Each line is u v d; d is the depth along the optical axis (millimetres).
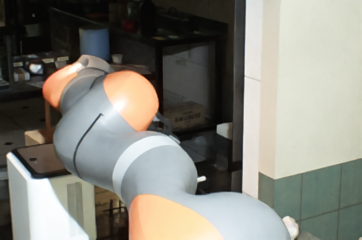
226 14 4999
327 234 2178
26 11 7592
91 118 1323
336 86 2042
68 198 1551
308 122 2022
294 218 2089
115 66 4025
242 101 2148
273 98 1955
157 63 4807
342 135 2104
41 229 1541
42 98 6815
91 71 1622
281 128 1976
